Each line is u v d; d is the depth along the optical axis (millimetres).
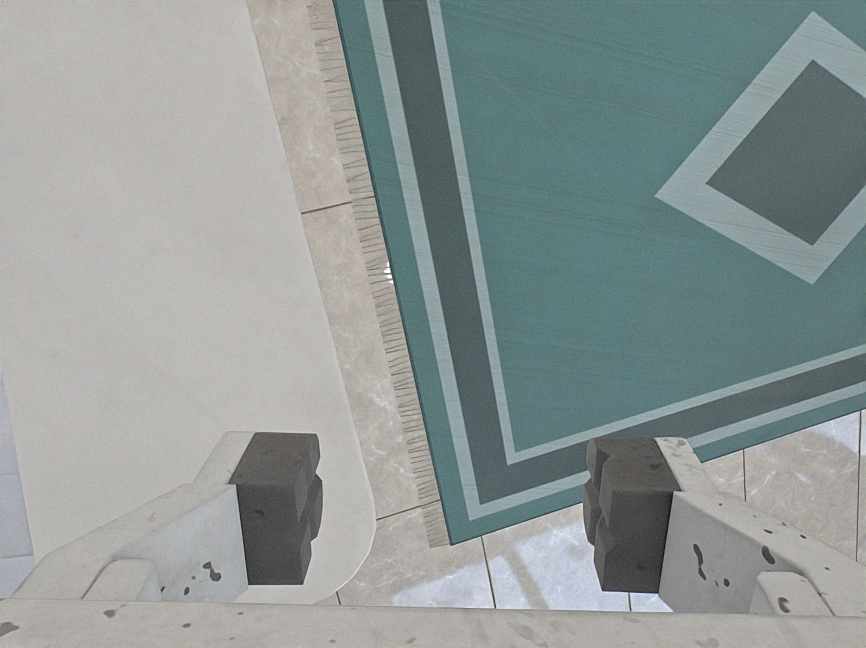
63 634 58
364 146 1102
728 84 1229
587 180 1214
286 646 57
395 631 59
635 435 1401
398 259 1169
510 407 1308
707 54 1202
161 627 59
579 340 1304
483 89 1122
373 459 1272
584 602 1504
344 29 1043
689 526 91
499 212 1190
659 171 1244
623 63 1169
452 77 1104
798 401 1485
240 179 362
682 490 93
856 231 1393
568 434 1360
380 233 1153
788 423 1496
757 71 1236
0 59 320
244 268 376
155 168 350
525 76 1133
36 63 324
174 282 369
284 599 443
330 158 1098
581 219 1233
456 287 1210
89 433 381
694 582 92
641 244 1278
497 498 1361
